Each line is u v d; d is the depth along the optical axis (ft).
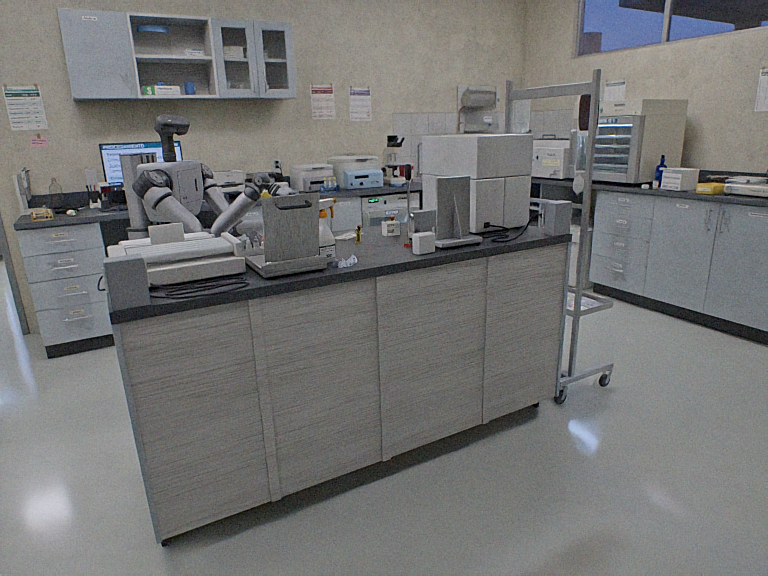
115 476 6.963
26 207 11.510
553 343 7.678
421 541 5.721
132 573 5.383
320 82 14.224
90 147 11.932
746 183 10.530
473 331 6.810
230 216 7.354
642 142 11.985
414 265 6.037
